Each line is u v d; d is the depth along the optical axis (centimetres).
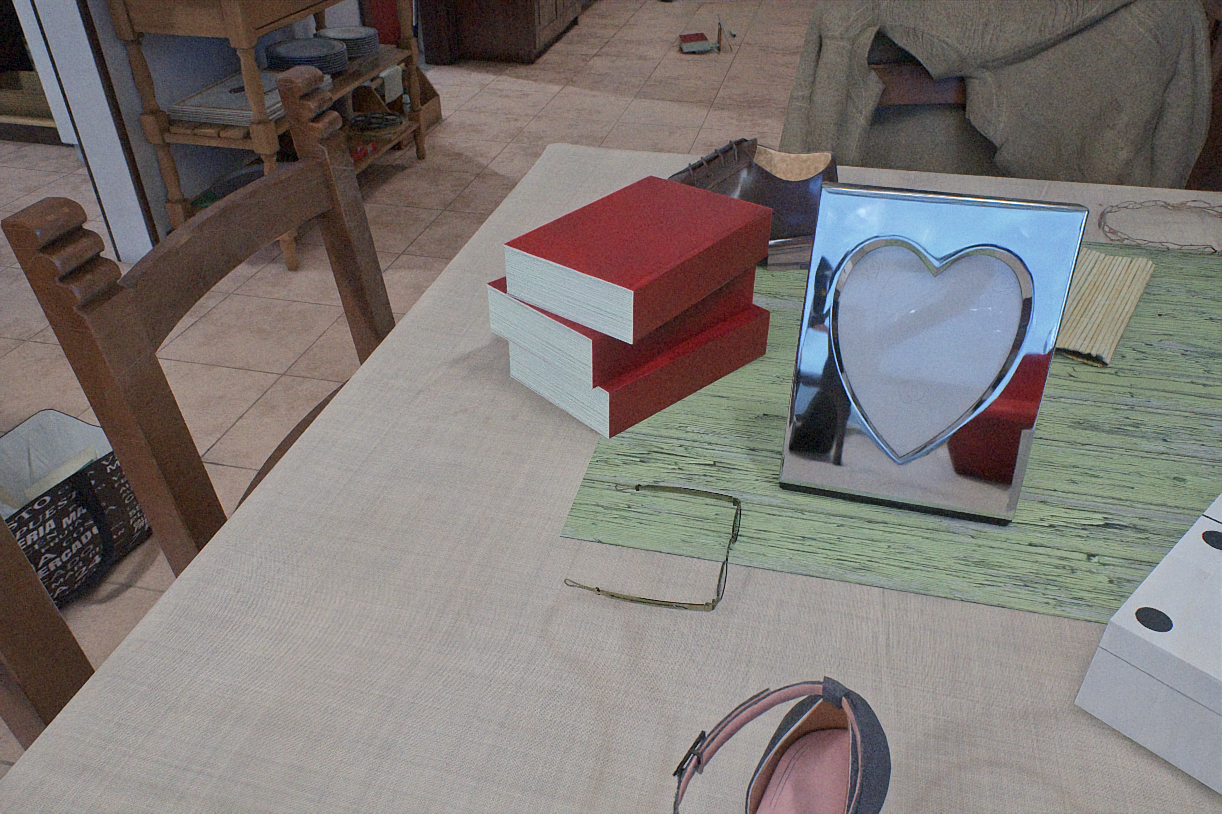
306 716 53.5
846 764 40.0
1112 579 62.6
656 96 422.2
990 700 54.5
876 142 140.7
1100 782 50.2
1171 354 86.6
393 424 77.3
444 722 53.2
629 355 74.9
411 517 67.7
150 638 57.9
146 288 76.3
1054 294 60.5
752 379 83.0
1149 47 124.8
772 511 68.2
